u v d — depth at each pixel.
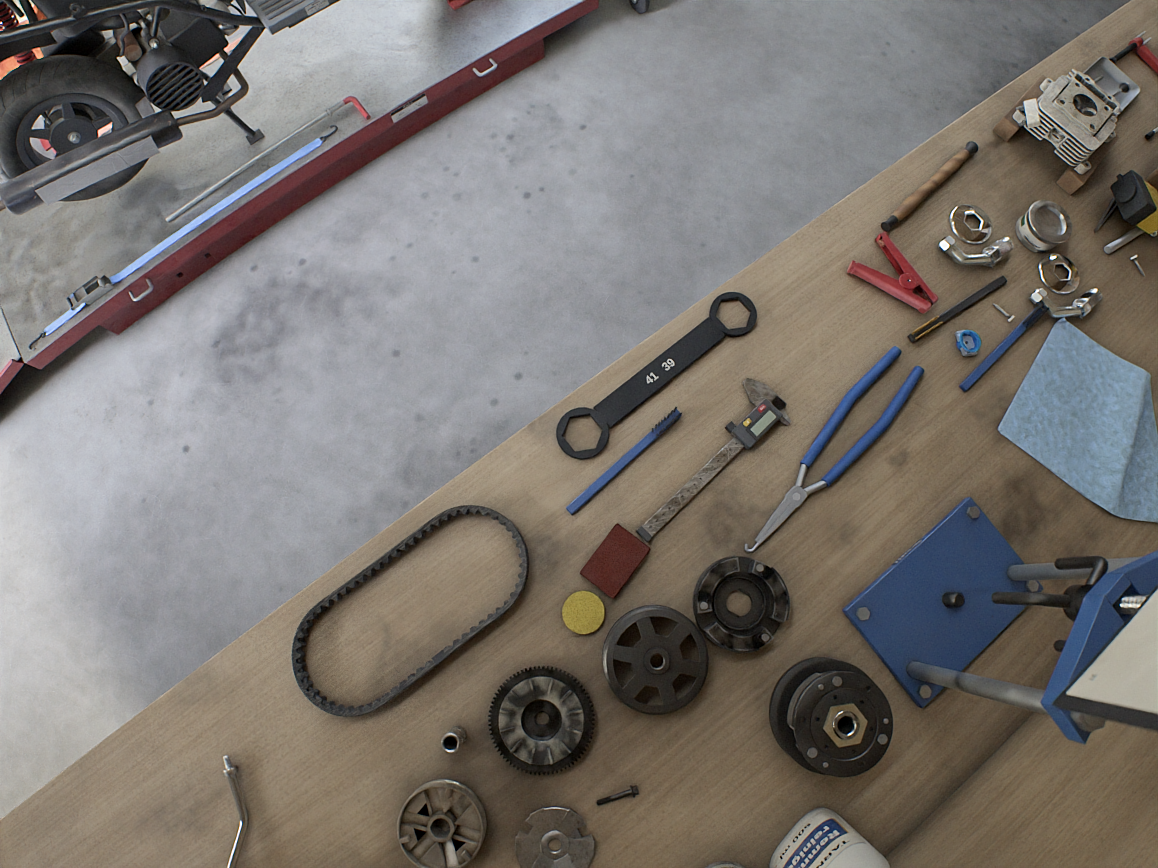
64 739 1.448
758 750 0.646
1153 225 0.761
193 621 1.526
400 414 1.654
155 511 1.588
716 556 0.692
